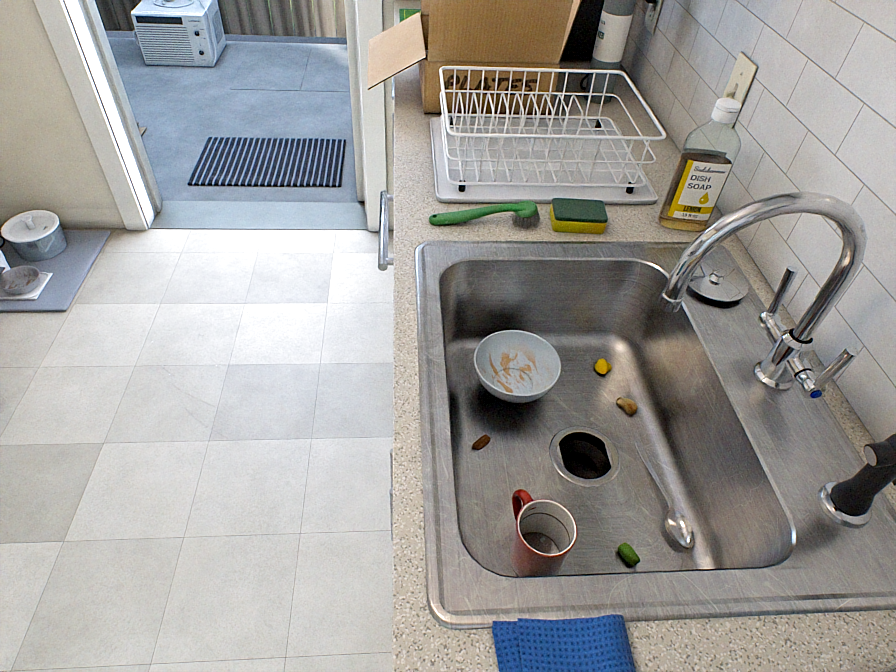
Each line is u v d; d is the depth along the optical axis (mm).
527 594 612
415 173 1184
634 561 826
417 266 973
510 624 588
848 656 587
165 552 1543
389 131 2258
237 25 3926
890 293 746
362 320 2180
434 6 1178
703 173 1005
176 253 2396
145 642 1392
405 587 613
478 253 1008
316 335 2115
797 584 633
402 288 939
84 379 1925
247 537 1582
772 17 977
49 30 1921
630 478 935
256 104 3352
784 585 632
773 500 717
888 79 747
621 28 1330
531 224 1080
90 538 1559
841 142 827
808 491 714
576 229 1061
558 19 1218
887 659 587
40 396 1870
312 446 1791
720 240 645
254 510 1637
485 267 1012
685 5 1272
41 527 1573
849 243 664
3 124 2150
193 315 2155
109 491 1655
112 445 1759
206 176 2786
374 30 1980
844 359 700
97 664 1355
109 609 1439
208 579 1500
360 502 1670
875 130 768
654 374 1032
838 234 834
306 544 1577
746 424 781
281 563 1538
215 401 1890
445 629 586
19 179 2308
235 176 2806
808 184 894
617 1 1292
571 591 616
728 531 805
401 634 581
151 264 2341
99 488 1660
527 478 925
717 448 837
